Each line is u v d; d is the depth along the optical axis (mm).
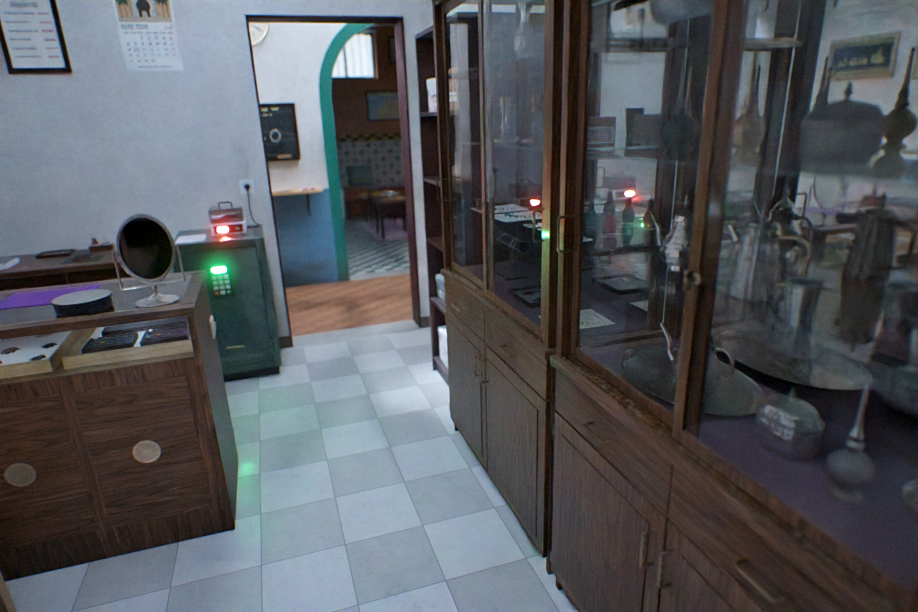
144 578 2032
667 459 1191
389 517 2293
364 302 4982
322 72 5046
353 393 3340
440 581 1969
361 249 6999
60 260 3195
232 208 3361
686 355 1120
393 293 5204
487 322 2163
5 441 1899
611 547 1482
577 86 1400
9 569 2032
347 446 2802
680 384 1149
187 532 2200
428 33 2810
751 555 1015
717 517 1086
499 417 2166
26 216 3335
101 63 3229
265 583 1989
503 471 2206
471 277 2365
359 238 7645
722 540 1082
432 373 3559
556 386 1672
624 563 1430
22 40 3084
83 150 3325
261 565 2071
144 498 2102
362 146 9576
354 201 9162
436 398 3243
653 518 1290
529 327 1820
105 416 1974
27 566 2049
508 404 2056
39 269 3006
